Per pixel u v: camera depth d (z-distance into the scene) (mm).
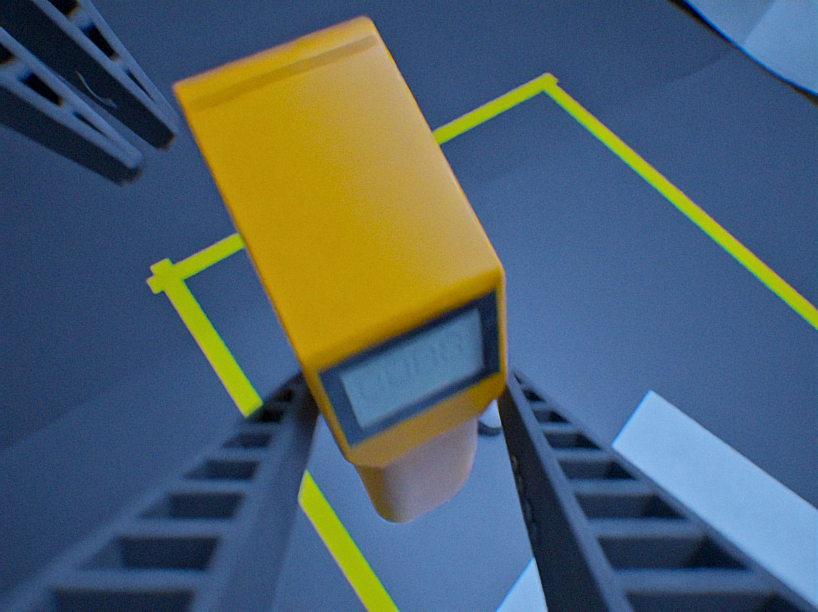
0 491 456
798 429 522
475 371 122
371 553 451
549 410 118
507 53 747
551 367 537
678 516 83
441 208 106
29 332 522
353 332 100
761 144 695
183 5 754
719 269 602
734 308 580
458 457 155
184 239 580
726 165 674
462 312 107
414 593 439
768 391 538
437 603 437
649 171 662
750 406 530
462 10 784
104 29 125
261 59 108
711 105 722
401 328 103
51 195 596
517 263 590
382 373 111
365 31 112
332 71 109
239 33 734
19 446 474
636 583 69
